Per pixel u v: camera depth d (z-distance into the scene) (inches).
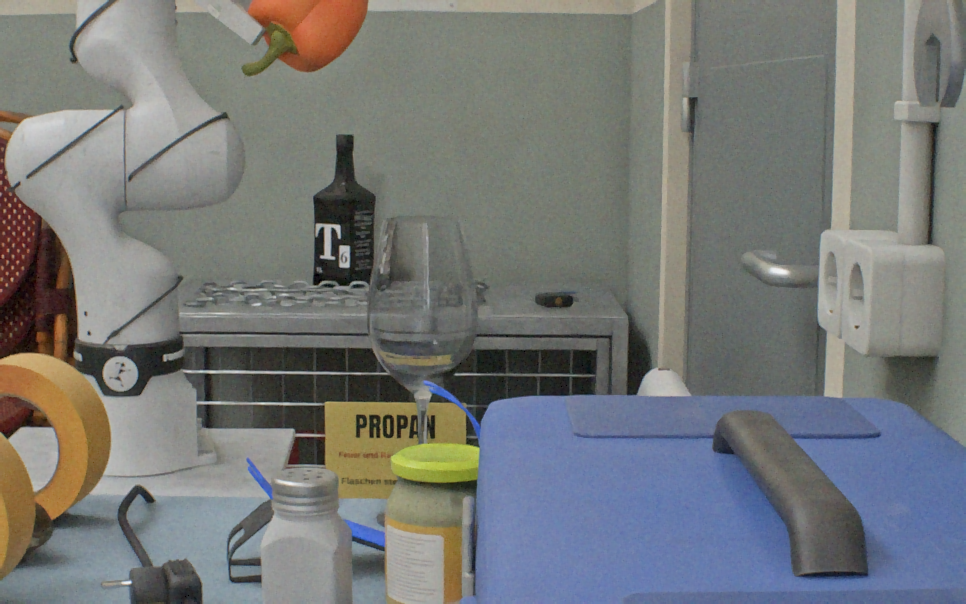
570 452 23.17
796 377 56.54
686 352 86.56
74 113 61.83
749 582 16.91
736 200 70.21
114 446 62.48
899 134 38.14
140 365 62.36
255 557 40.85
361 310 93.82
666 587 16.74
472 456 34.73
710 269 78.04
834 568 17.00
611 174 108.44
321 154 107.98
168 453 63.33
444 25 106.79
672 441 23.97
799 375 56.00
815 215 53.50
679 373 88.14
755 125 65.34
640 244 100.45
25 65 106.75
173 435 63.59
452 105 107.60
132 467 62.46
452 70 107.25
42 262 98.33
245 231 108.69
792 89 57.47
